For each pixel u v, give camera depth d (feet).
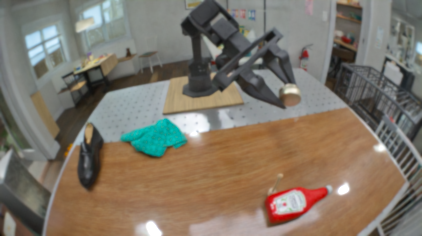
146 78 11.188
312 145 1.709
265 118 2.194
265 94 0.759
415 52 6.259
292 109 2.317
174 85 3.094
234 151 1.768
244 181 1.452
